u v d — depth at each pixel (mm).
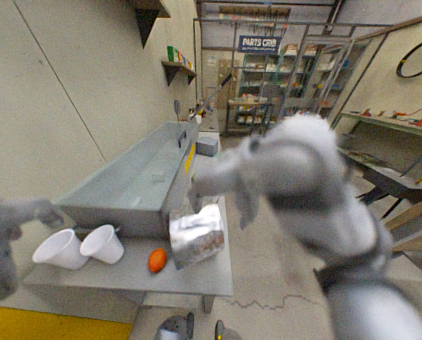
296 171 73
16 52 280
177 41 1437
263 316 815
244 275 989
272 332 763
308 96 4185
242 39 2406
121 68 594
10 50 271
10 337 286
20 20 284
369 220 110
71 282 294
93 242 301
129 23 637
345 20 3081
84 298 457
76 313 430
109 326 581
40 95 321
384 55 2339
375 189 754
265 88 3010
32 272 307
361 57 2706
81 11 410
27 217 175
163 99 1102
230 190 128
